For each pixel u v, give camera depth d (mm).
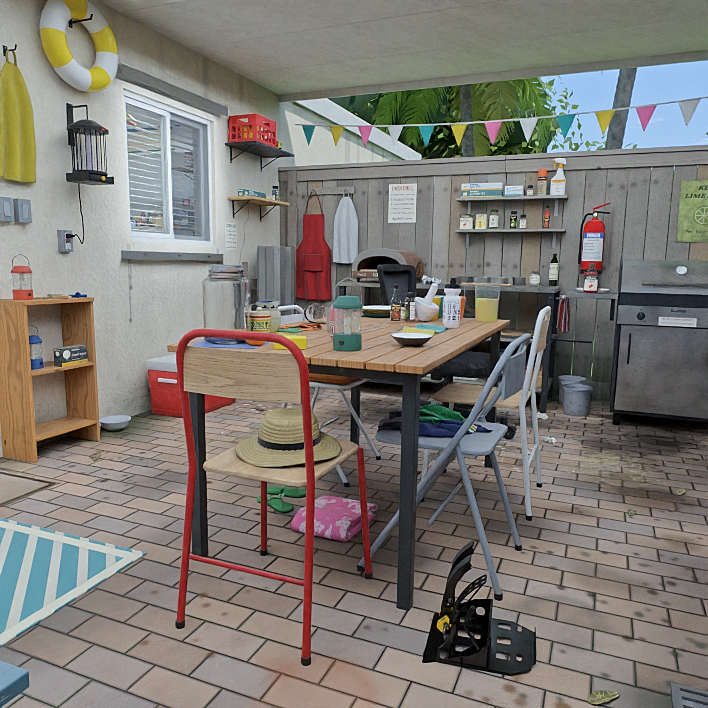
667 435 3605
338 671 1477
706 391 3542
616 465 3044
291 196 5243
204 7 3418
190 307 4309
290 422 1668
